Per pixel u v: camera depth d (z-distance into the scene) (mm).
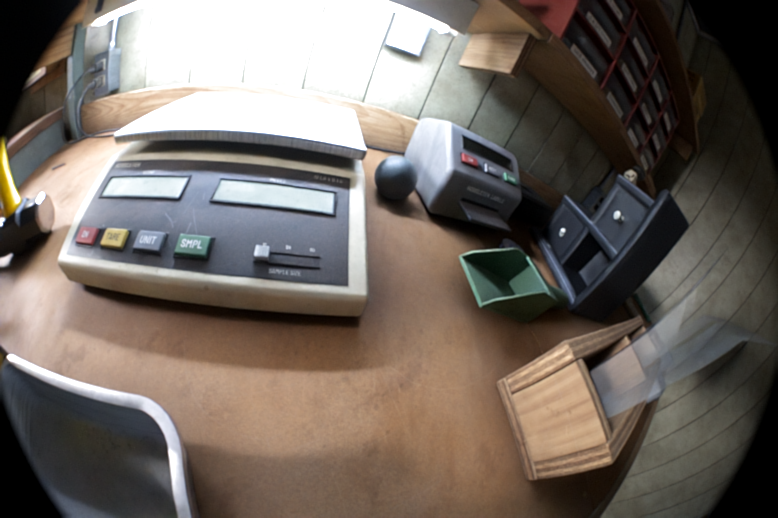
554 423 111
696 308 360
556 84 314
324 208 165
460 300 224
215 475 71
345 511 82
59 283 66
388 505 90
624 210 224
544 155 574
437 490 102
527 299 192
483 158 290
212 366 110
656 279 566
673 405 357
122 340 87
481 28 252
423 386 151
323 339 151
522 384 144
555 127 501
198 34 210
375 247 234
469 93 432
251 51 286
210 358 112
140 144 128
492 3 153
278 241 142
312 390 126
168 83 258
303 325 153
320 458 100
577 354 114
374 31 310
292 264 138
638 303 555
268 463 88
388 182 278
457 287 236
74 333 62
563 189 686
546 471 101
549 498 101
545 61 244
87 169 142
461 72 392
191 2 143
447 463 116
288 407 114
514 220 460
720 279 250
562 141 536
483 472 115
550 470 99
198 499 57
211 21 201
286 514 71
